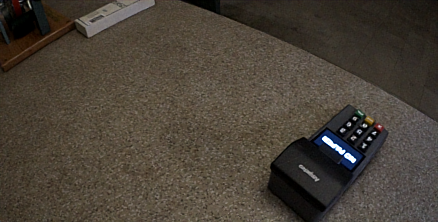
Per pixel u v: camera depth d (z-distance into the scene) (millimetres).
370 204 329
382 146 392
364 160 340
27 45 589
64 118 448
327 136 368
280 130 422
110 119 445
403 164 366
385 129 384
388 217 312
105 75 523
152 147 406
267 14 2581
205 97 473
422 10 2901
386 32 2421
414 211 311
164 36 607
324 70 517
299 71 515
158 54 561
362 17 2607
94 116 450
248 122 434
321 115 440
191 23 642
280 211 334
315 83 492
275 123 432
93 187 359
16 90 507
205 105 461
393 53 2175
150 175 374
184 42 587
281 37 2302
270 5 2717
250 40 587
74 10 746
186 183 365
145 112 454
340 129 374
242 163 385
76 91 495
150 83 501
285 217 328
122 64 544
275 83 493
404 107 447
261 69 520
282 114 444
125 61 550
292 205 326
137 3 678
